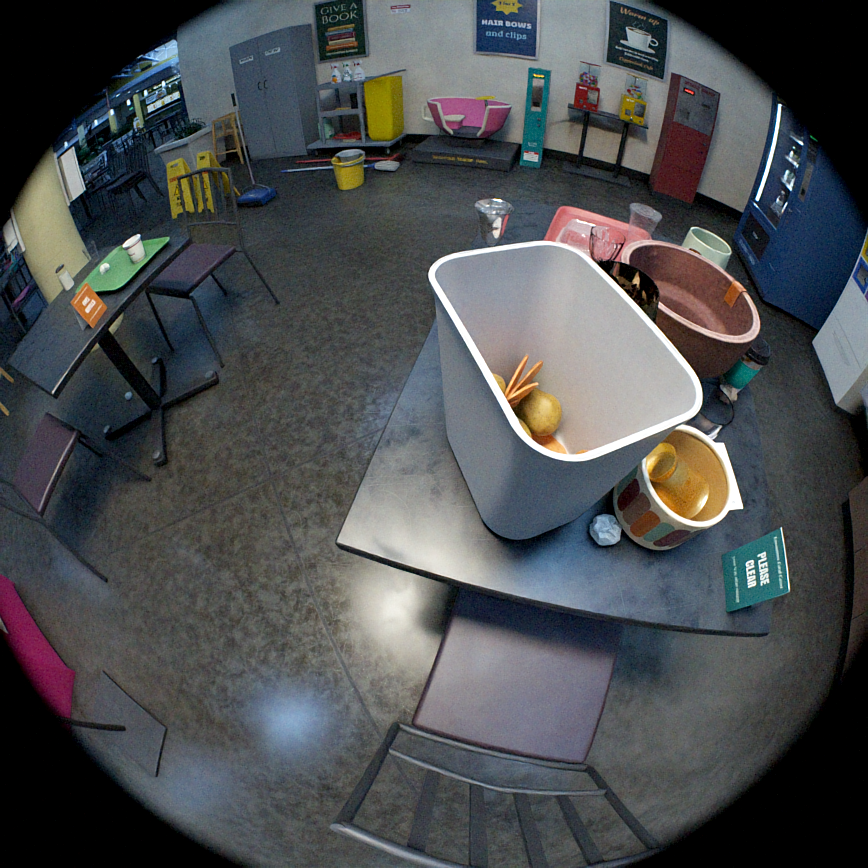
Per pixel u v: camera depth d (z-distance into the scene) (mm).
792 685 816
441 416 669
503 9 2030
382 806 786
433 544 547
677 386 349
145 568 1194
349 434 1530
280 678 1022
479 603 753
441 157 3149
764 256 2004
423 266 2161
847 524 1135
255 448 1498
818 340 1756
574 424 575
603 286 415
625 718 919
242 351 1812
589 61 2318
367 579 1218
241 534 1295
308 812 748
